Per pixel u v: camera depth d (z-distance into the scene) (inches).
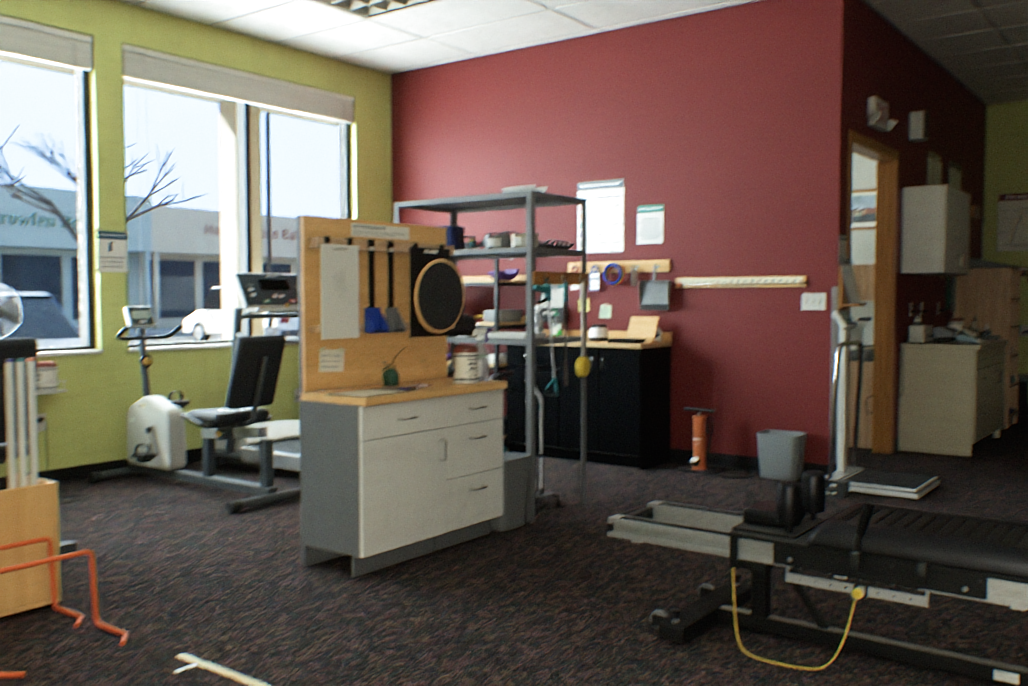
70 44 244.33
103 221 252.43
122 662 124.13
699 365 269.96
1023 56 313.63
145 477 252.84
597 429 270.29
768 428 258.28
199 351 277.43
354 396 159.30
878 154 273.07
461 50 305.79
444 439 173.78
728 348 264.42
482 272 316.48
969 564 109.80
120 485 242.04
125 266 257.82
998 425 314.79
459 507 179.50
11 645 130.28
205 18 270.01
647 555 175.44
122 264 257.09
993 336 316.84
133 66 258.63
